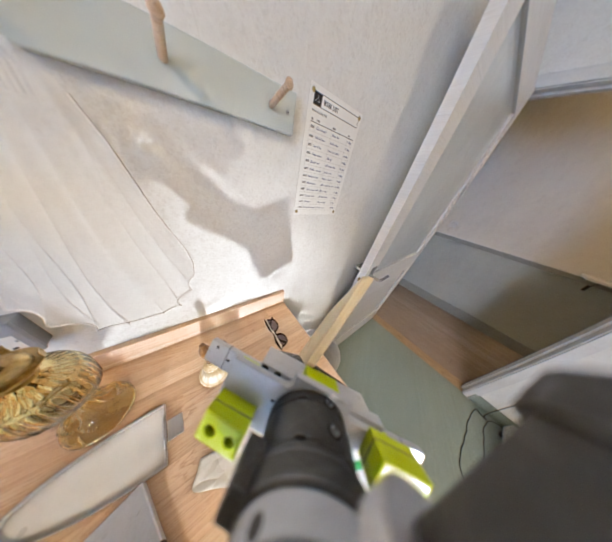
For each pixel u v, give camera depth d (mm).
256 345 496
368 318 1676
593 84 612
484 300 1848
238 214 376
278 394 102
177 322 446
